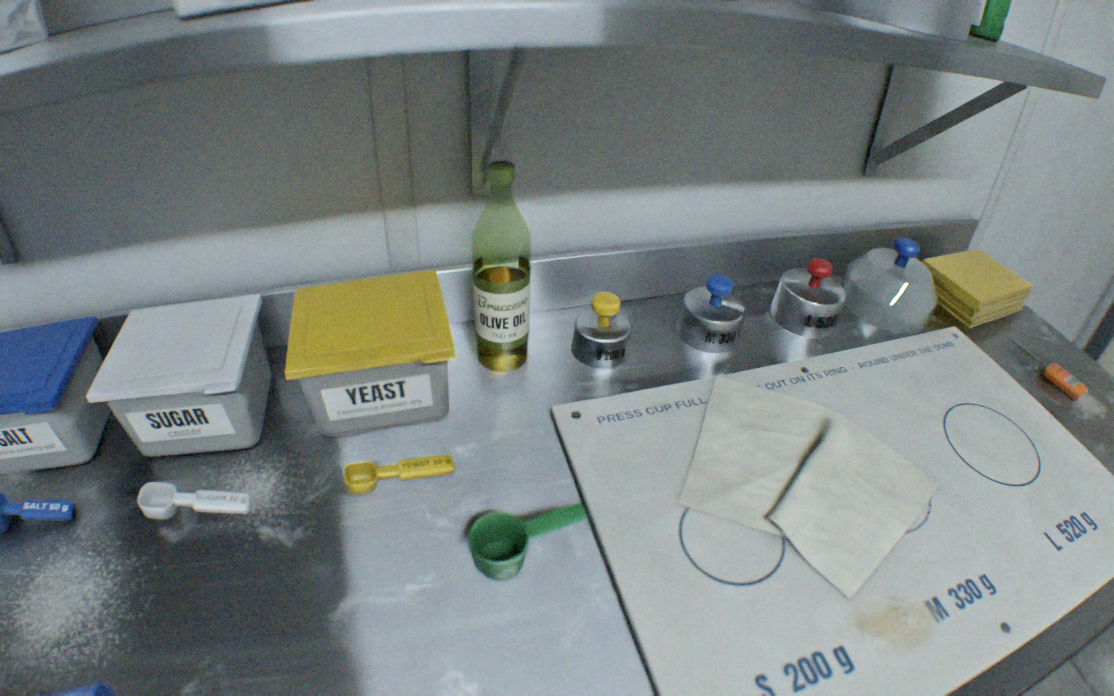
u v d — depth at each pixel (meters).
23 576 0.454
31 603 0.433
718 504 0.561
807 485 0.561
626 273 0.848
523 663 0.443
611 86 0.691
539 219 0.783
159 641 0.428
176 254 0.675
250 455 0.615
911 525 0.529
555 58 0.653
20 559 0.469
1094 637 1.133
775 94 0.746
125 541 0.507
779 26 0.398
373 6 0.348
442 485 0.596
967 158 0.906
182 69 0.319
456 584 0.503
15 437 0.524
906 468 0.589
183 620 0.448
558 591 0.500
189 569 0.492
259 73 0.578
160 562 0.493
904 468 0.589
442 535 0.546
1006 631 0.418
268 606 0.471
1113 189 1.100
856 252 0.945
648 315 0.850
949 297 0.869
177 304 0.651
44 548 0.484
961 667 0.399
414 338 0.605
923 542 0.510
